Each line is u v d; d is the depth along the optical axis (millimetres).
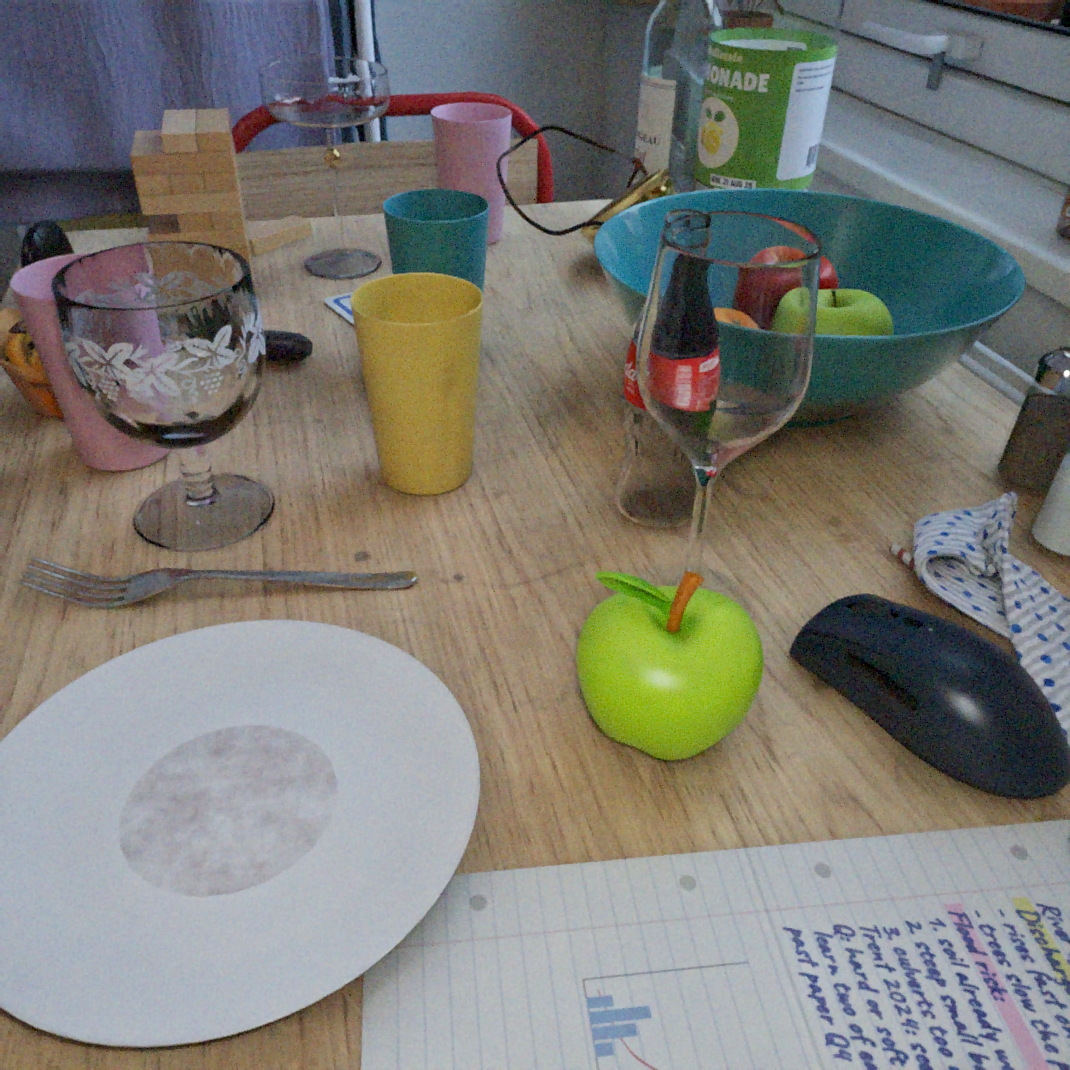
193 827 382
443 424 558
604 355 752
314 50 1071
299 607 502
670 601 397
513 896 367
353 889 360
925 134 1122
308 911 353
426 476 578
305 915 352
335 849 375
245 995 322
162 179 755
